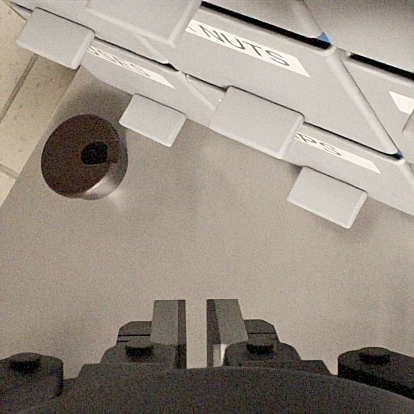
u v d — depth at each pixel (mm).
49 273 642
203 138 624
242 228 592
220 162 613
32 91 1390
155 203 624
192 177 619
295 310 561
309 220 575
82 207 647
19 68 1351
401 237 549
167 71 512
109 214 636
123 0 348
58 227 650
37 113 1417
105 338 608
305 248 571
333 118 418
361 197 540
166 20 338
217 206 604
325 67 351
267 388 64
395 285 541
